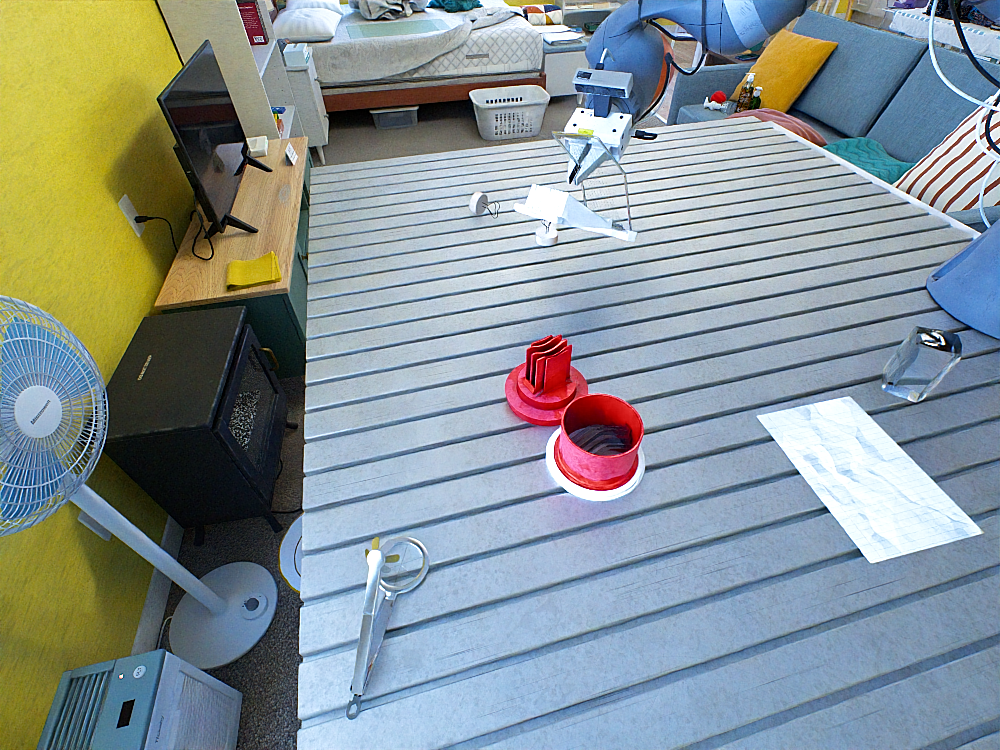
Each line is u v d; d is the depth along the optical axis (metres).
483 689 0.444
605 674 0.452
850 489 0.582
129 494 1.313
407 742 0.418
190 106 1.572
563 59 3.998
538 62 3.789
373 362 0.745
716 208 1.070
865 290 0.856
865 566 0.518
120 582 1.221
